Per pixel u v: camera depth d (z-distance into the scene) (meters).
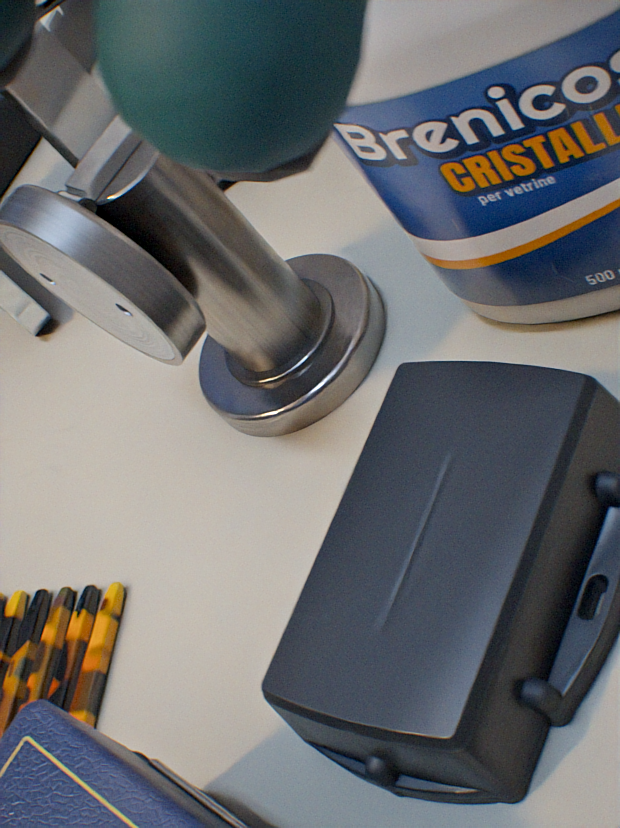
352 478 0.261
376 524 0.252
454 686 0.224
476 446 0.249
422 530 0.246
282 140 0.066
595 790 0.226
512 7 0.217
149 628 0.302
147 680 0.294
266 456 0.313
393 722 0.226
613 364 0.274
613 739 0.230
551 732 0.237
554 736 0.236
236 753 0.271
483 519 0.240
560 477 0.238
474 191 0.252
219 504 0.312
